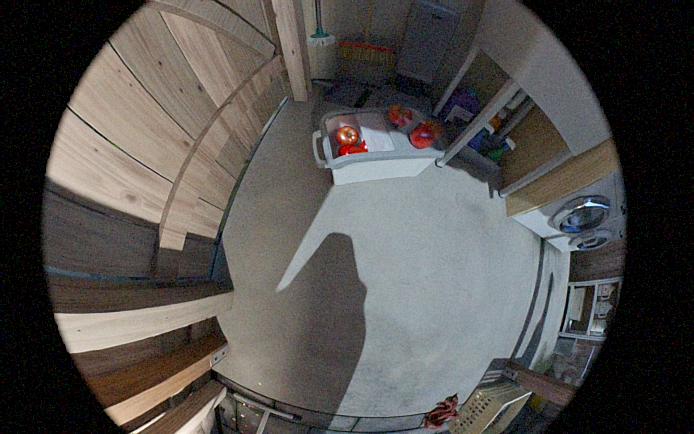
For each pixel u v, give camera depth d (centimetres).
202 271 50.0
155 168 23.6
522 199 49.3
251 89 42.7
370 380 47.7
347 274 57.4
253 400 44.0
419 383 45.8
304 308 55.0
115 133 8.7
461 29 21.6
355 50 53.1
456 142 49.4
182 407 18.0
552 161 23.3
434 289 55.3
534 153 37.1
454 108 59.8
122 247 16.9
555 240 47.5
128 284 17.9
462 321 51.5
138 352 14.7
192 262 44.2
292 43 40.3
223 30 16.4
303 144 69.2
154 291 23.9
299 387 47.1
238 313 54.2
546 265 52.8
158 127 19.8
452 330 51.0
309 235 60.5
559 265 50.8
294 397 45.6
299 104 75.8
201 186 39.3
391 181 64.7
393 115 42.6
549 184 29.9
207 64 22.5
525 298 50.1
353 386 47.2
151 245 26.6
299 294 56.1
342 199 63.2
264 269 58.0
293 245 59.8
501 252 57.2
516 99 25.4
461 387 42.2
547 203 32.5
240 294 55.9
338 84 79.0
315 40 45.5
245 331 52.6
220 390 40.2
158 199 27.1
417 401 43.0
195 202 38.5
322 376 48.6
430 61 41.0
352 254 58.9
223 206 56.9
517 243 57.7
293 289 56.5
